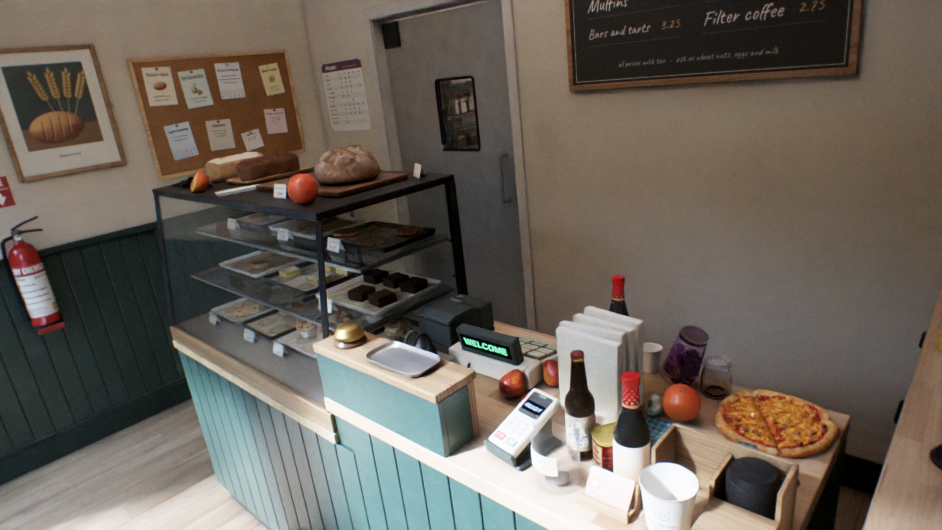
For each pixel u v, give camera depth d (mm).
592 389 1257
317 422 1605
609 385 1221
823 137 1958
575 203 2726
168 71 3122
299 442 1747
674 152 2328
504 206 3115
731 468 921
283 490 1975
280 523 2108
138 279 3175
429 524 1371
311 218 1438
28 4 2640
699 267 2407
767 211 2156
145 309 3224
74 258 2932
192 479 2720
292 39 3641
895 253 1918
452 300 1716
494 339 1453
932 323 1546
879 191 1896
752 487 883
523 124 2788
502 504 1127
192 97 3234
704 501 1011
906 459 1068
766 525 859
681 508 878
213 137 3352
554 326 3052
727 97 2128
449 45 3031
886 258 1940
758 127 2088
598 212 2656
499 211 3153
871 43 1789
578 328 1265
